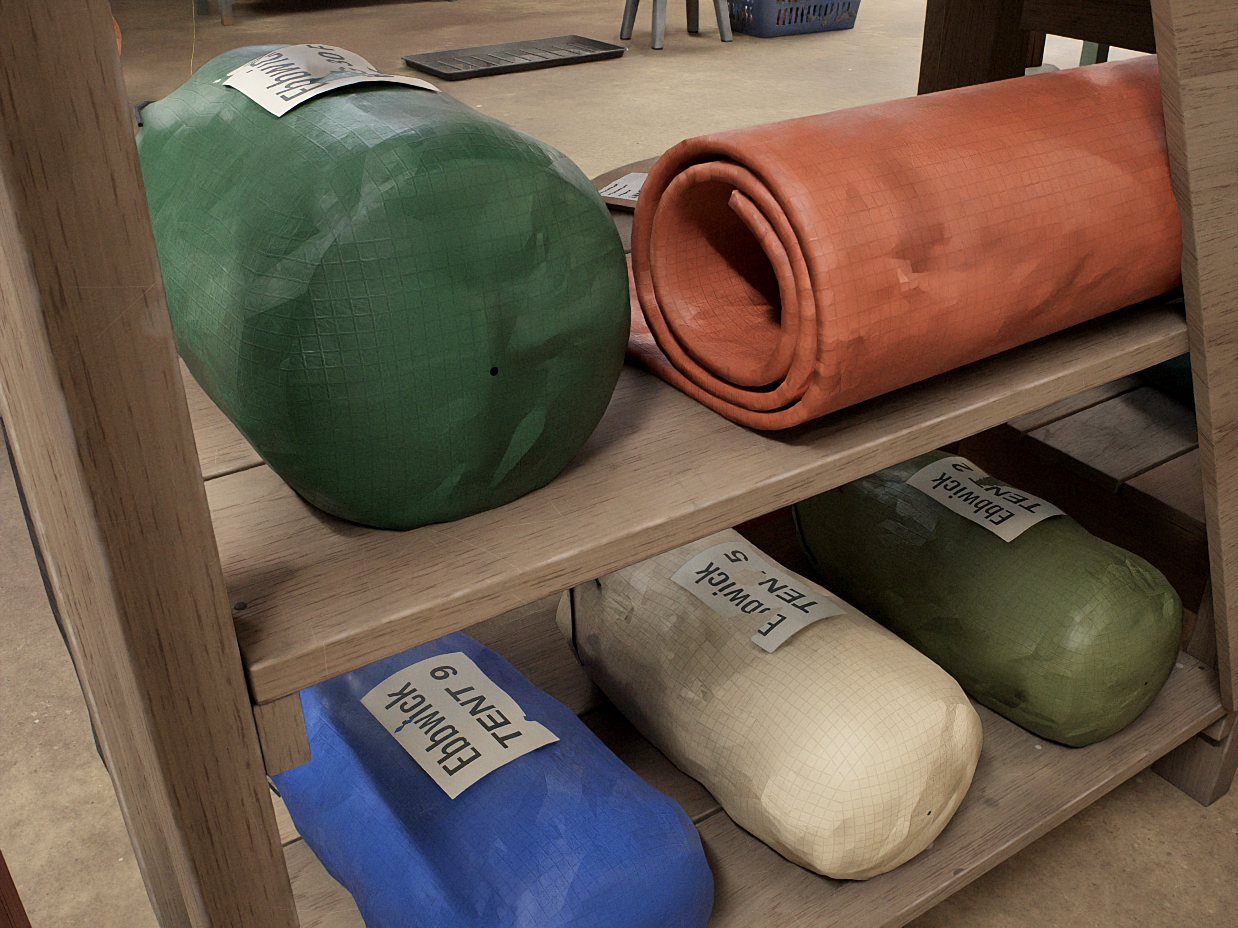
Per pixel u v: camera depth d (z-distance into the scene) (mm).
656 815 719
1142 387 1473
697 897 721
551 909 658
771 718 811
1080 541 951
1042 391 644
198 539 398
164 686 414
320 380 453
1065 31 1176
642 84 3888
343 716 797
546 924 655
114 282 348
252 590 474
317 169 455
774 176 514
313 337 446
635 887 679
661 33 4412
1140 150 622
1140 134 626
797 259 518
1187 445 1340
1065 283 601
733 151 533
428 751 748
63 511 764
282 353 449
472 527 515
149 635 403
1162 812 1090
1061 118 606
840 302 514
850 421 599
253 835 465
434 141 458
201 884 460
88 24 315
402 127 465
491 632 1097
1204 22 570
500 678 828
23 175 322
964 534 983
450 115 482
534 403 501
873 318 527
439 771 735
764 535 1238
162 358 365
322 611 462
